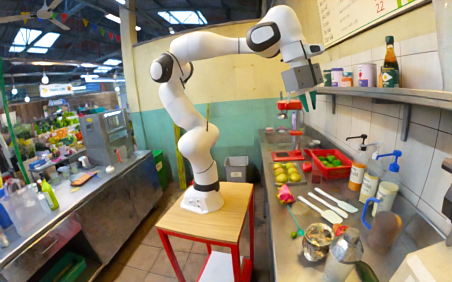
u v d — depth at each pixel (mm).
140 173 1767
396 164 463
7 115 1724
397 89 327
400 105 482
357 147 846
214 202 786
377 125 650
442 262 66
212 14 5800
